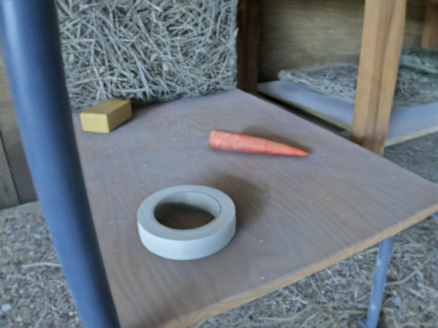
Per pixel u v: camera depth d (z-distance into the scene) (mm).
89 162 564
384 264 585
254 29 1136
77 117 781
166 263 349
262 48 1269
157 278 329
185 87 865
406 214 416
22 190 1065
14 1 109
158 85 838
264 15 1217
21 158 1026
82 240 170
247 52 1159
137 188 486
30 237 936
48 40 122
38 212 1051
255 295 320
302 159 564
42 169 144
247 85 1211
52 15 122
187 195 430
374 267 812
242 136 579
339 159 563
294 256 355
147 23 769
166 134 671
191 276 332
